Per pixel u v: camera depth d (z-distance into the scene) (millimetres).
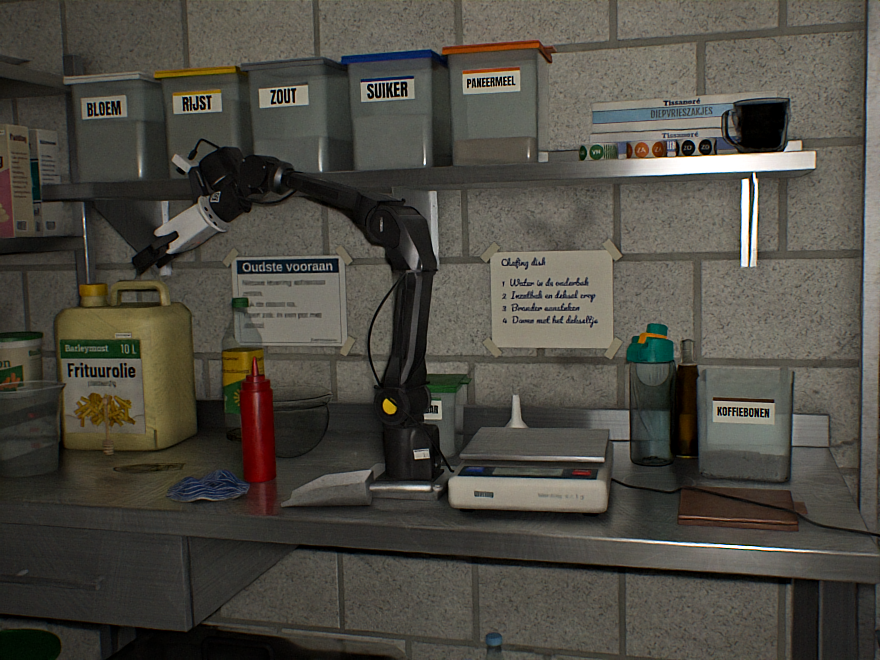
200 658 1840
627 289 1859
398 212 1501
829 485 1513
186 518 1469
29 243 1955
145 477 1680
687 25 1780
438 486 1470
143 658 1847
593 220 1863
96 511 1512
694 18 1776
